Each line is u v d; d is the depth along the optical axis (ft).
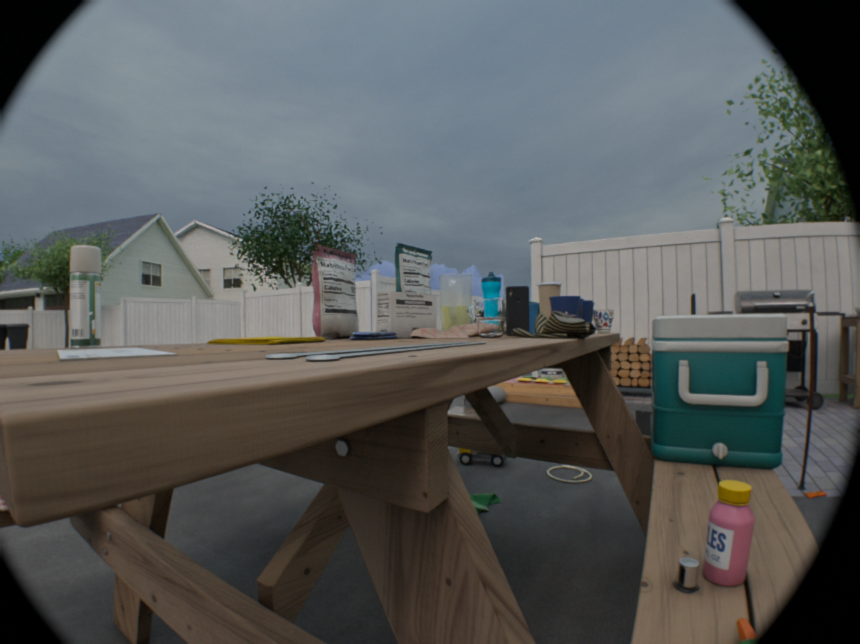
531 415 11.461
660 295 14.546
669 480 2.696
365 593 3.678
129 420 0.443
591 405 4.458
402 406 0.919
